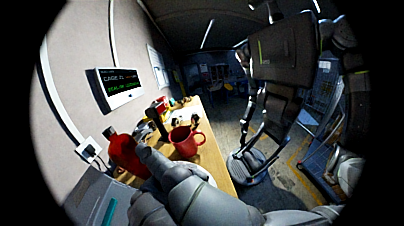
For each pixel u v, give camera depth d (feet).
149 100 2.185
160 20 2.464
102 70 0.476
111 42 0.515
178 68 10.980
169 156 0.771
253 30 4.804
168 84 4.471
